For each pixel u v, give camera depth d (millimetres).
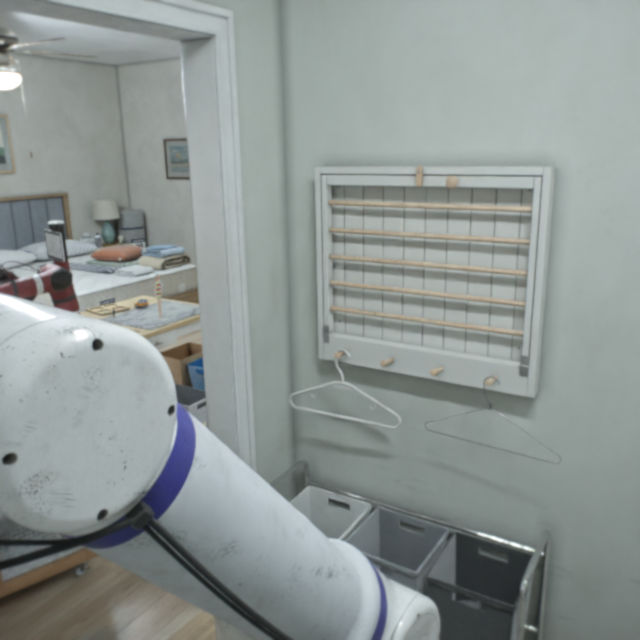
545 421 1768
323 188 1916
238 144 1795
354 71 1825
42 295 5263
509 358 1772
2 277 3389
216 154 1762
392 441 2059
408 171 1757
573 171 1577
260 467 2123
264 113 1905
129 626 2362
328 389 2148
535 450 1804
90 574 2656
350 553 769
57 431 363
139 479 416
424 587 1860
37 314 403
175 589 531
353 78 1832
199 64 1720
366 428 2102
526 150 1625
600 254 1589
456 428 1923
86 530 438
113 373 387
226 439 2012
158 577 508
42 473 360
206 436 514
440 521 1996
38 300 5311
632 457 1665
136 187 7945
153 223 7935
